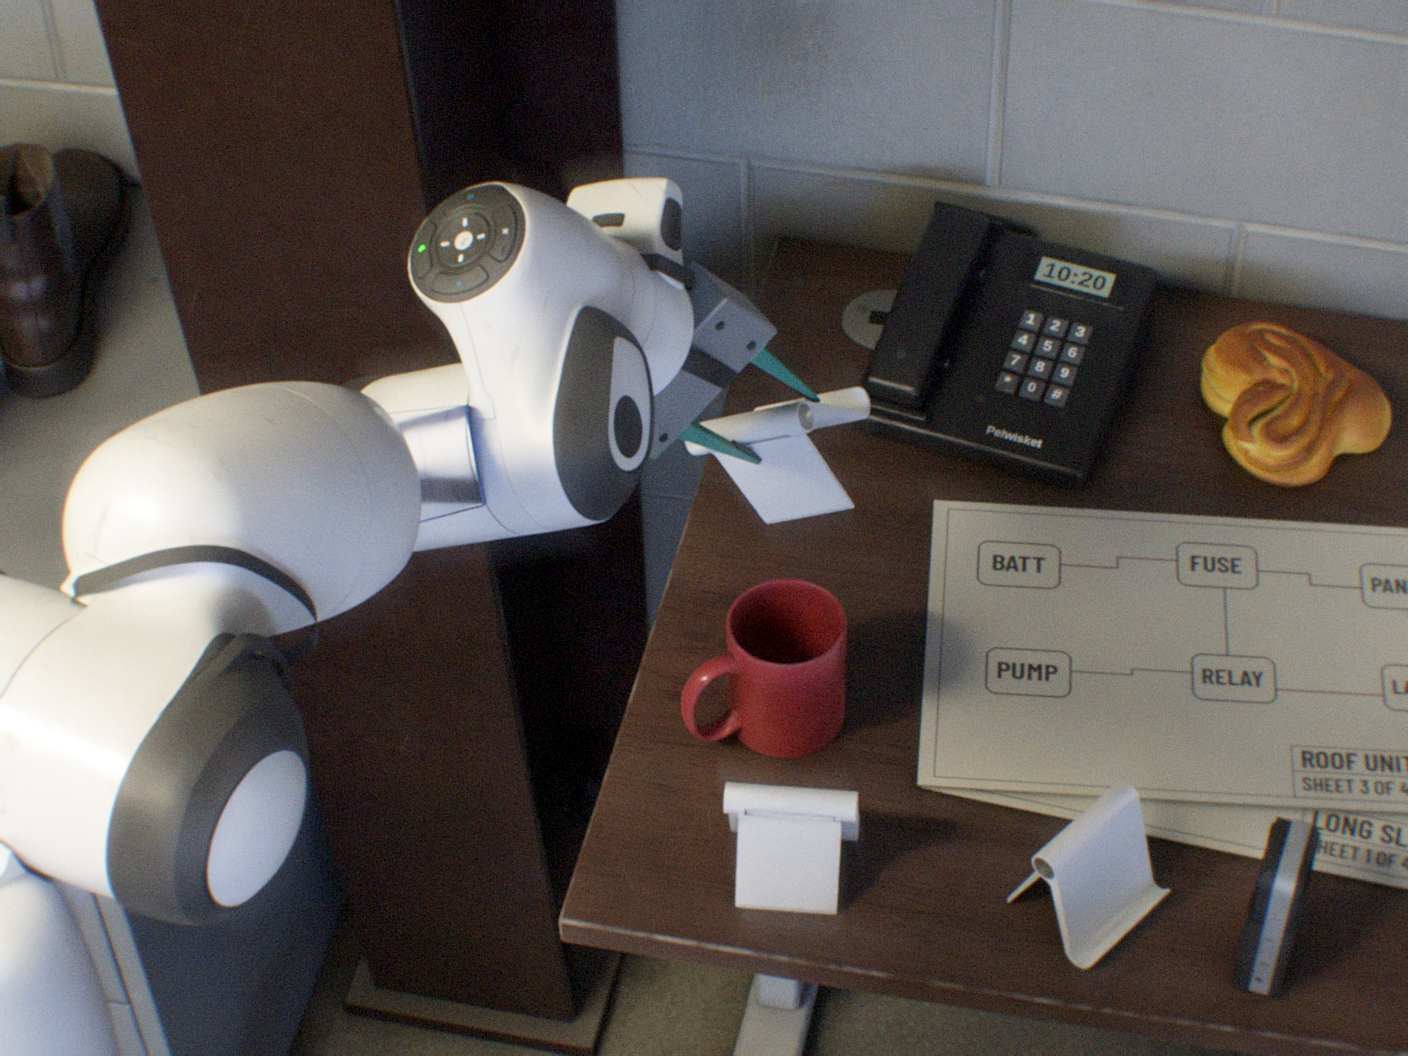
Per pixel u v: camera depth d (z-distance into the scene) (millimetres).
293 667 2170
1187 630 1937
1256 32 2006
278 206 1729
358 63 1609
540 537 2574
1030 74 2085
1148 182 2135
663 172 2240
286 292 1796
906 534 2013
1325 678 1901
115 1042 1135
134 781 1025
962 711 1886
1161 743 1861
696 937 1764
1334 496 2031
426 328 1795
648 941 1771
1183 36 2025
